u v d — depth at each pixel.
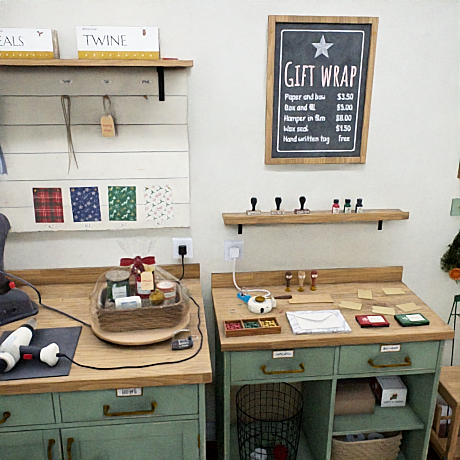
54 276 2.177
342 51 2.017
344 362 1.950
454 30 2.051
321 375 1.962
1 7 1.845
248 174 2.149
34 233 2.128
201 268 2.264
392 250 2.341
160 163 2.071
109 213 2.114
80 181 2.059
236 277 2.274
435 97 2.132
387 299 2.183
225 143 2.096
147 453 1.694
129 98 1.976
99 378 1.537
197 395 1.635
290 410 2.538
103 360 1.629
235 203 2.184
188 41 1.953
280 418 2.547
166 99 1.993
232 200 2.178
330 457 2.256
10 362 1.539
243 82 2.025
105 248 2.184
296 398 2.518
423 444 2.132
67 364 1.599
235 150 2.110
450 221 2.326
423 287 2.424
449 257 2.325
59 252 2.167
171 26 1.929
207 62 1.985
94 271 2.190
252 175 2.152
